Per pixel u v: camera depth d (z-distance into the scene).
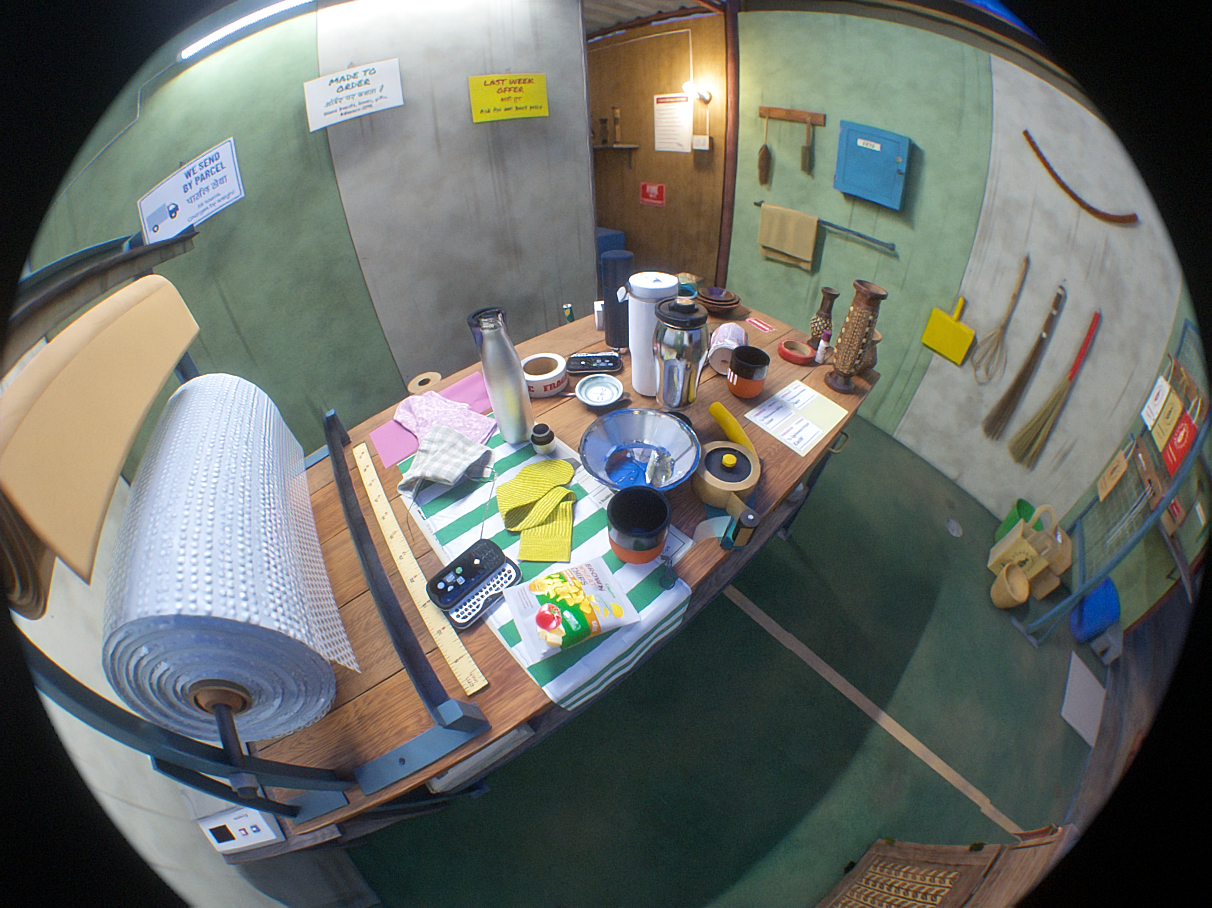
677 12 1.030
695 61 1.264
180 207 0.373
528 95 0.875
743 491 0.541
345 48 0.400
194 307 0.591
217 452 0.294
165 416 0.286
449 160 0.907
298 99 0.440
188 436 0.273
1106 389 0.513
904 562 1.262
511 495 0.599
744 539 0.511
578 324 1.032
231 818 0.202
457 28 0.548
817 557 1.339
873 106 0.837
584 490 0.619
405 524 0.582
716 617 1.217
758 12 0.775
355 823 0.394
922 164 0.864
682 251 2.320
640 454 0.636
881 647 1.038
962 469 1.451
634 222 2.475
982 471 1.339
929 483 1.537
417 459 0.668
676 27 1.125
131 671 0.094
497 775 0.860
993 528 1.281
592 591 0.457
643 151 1.997
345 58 0.430
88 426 0.085
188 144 0.259
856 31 0.553
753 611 1.217
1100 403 0.568
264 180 0.549
